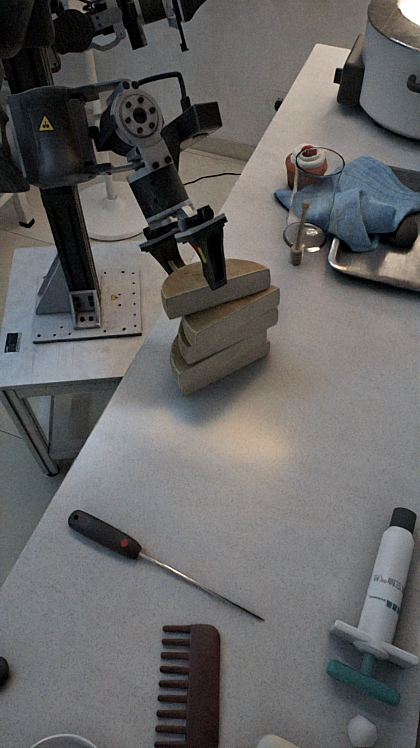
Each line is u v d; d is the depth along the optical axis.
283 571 0.559
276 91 2.148
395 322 0.764
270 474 0.623
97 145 0.576
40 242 2.103
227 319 0.611
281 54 2.039
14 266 1.350
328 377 0.706
